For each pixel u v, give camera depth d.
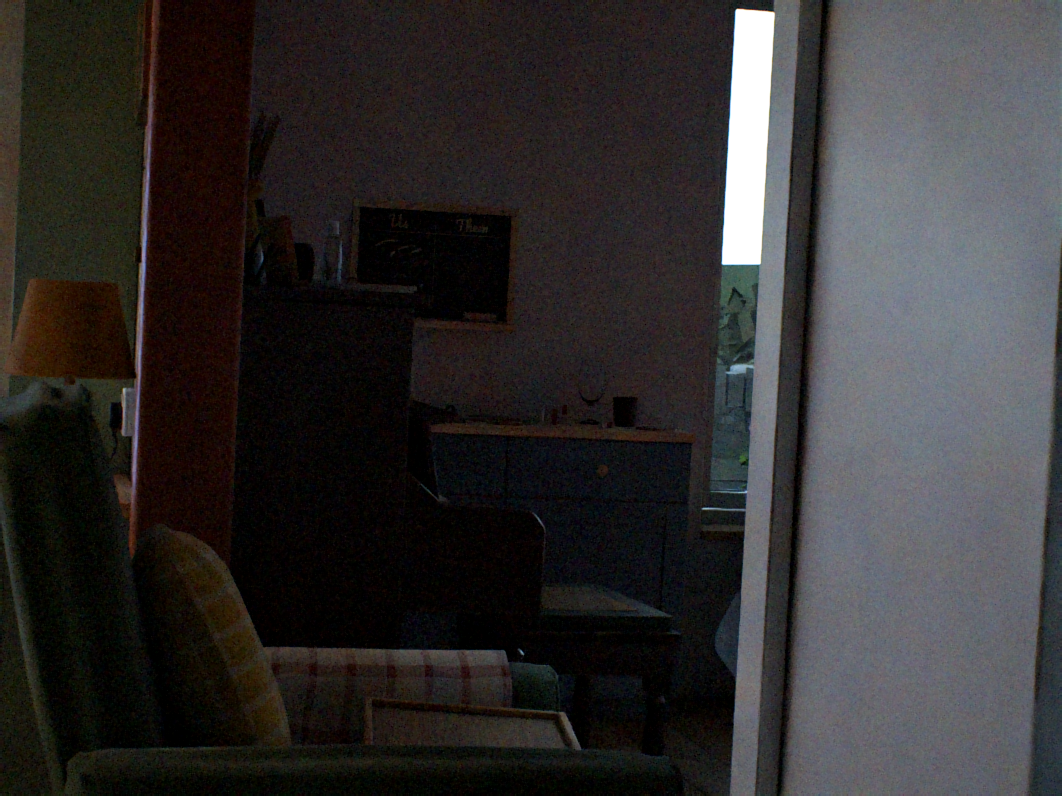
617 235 6.484
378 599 3.886
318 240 6.290
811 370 0.967
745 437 11.205
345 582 3.871
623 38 6.458
